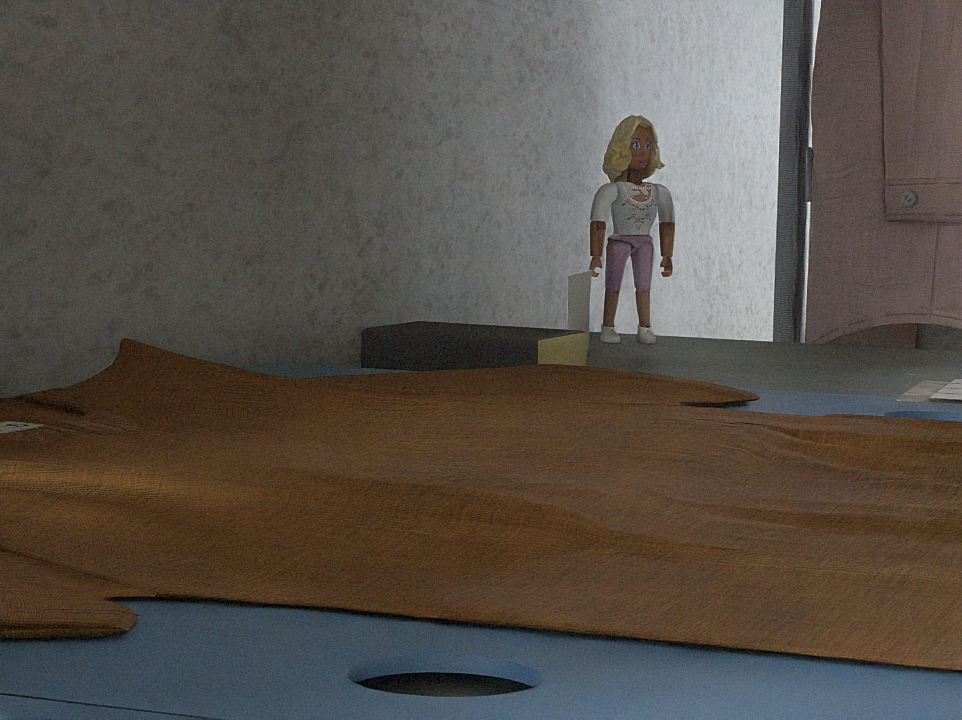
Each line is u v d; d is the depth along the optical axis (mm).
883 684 530
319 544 671
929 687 528
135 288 1167
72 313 1114
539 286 1709
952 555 672
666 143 1978
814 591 618
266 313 1303
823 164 1650
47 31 1080
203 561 643
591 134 1798
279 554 648
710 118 2097
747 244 2237
